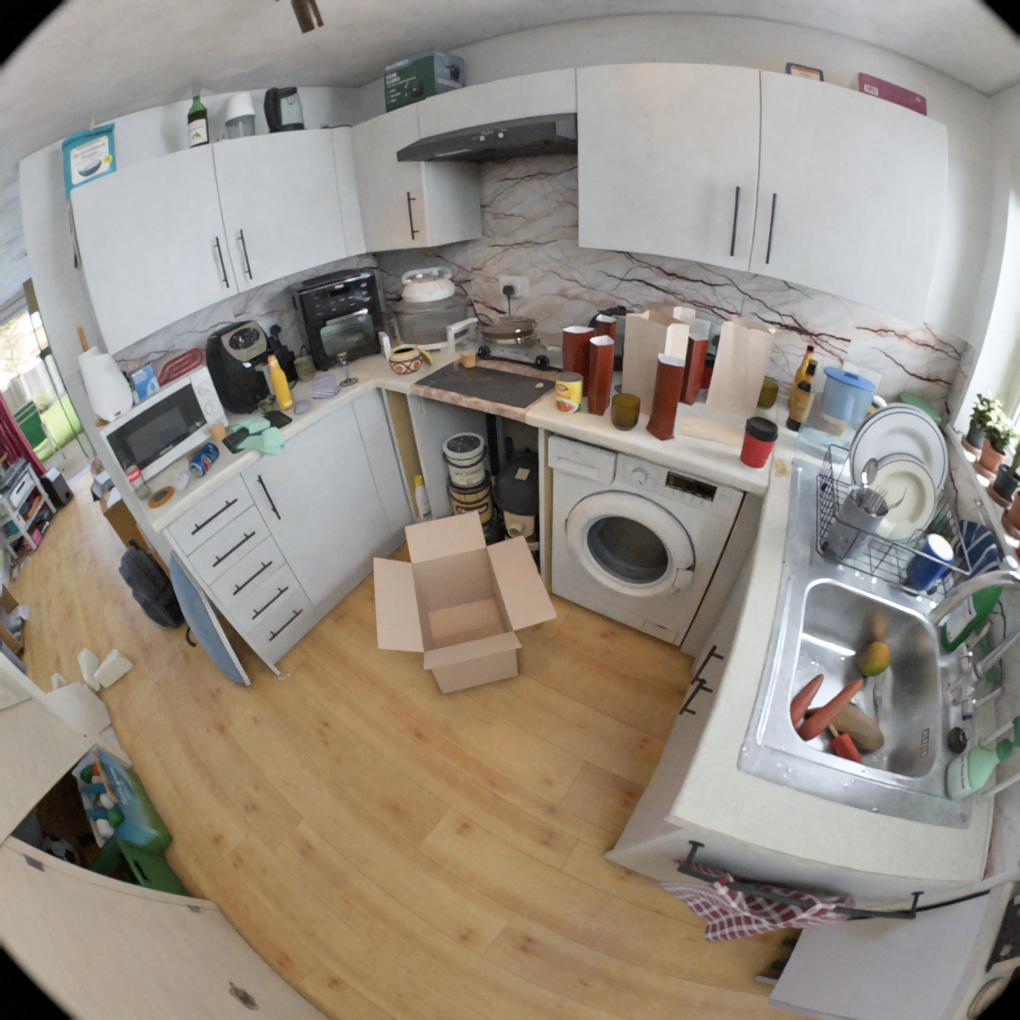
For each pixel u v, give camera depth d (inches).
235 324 48.20
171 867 30.20
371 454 64.50
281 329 63.07
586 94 29.99
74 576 73.01
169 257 32.97
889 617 24.74
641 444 41.52
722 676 22.43
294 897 32.46
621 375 55.02
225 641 51.29
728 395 45.82
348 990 23.15
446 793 46.30
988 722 14.33
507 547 62.50
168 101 24.08
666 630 60.57
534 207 53.35
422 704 56.48
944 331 31.54
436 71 36.20
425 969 27.29
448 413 67.46
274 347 57.18
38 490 93.79
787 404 49.02
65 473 120.71
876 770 15.53
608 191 36.71
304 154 41.02
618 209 37.54
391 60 39.59
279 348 58.13
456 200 52.65
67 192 17.71
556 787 46.79
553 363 55.02
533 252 58.32
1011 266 17.89
